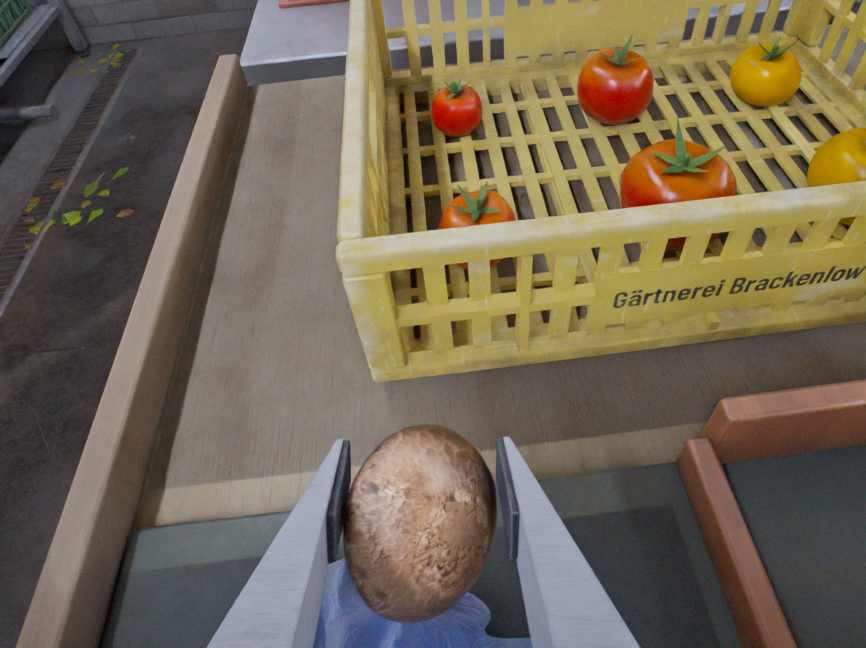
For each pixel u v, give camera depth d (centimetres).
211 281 40.2
